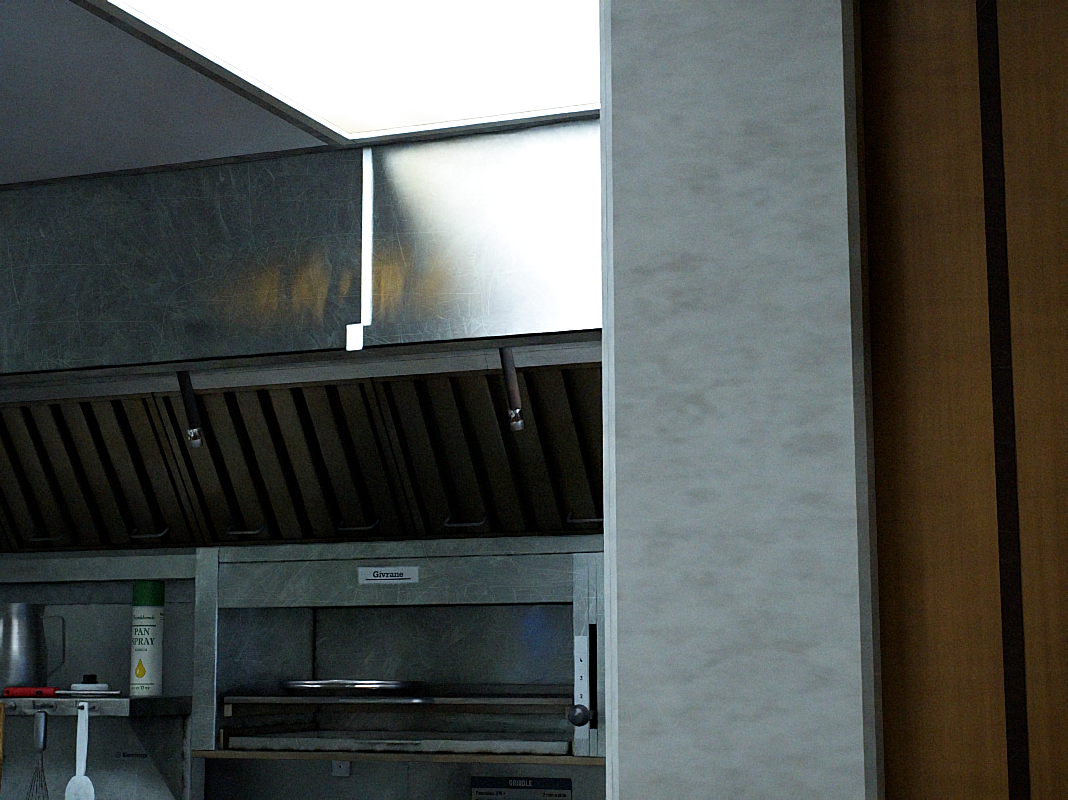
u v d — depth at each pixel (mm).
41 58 2266
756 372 373
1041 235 367
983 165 373
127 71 2320
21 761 3831
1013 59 374
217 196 2750
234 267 2722
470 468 3533
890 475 372
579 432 3435
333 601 3237
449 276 2585
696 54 388
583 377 3354
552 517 3529
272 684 3494
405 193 2630
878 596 367
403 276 2612
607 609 390
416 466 3570
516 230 2555
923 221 377
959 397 369
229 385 3604
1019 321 366
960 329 371
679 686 370
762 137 380
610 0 397
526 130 2570
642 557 377
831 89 375
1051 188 368
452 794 3638
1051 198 367
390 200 2637
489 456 3505
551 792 3560
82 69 2309
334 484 3654
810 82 377
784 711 361
